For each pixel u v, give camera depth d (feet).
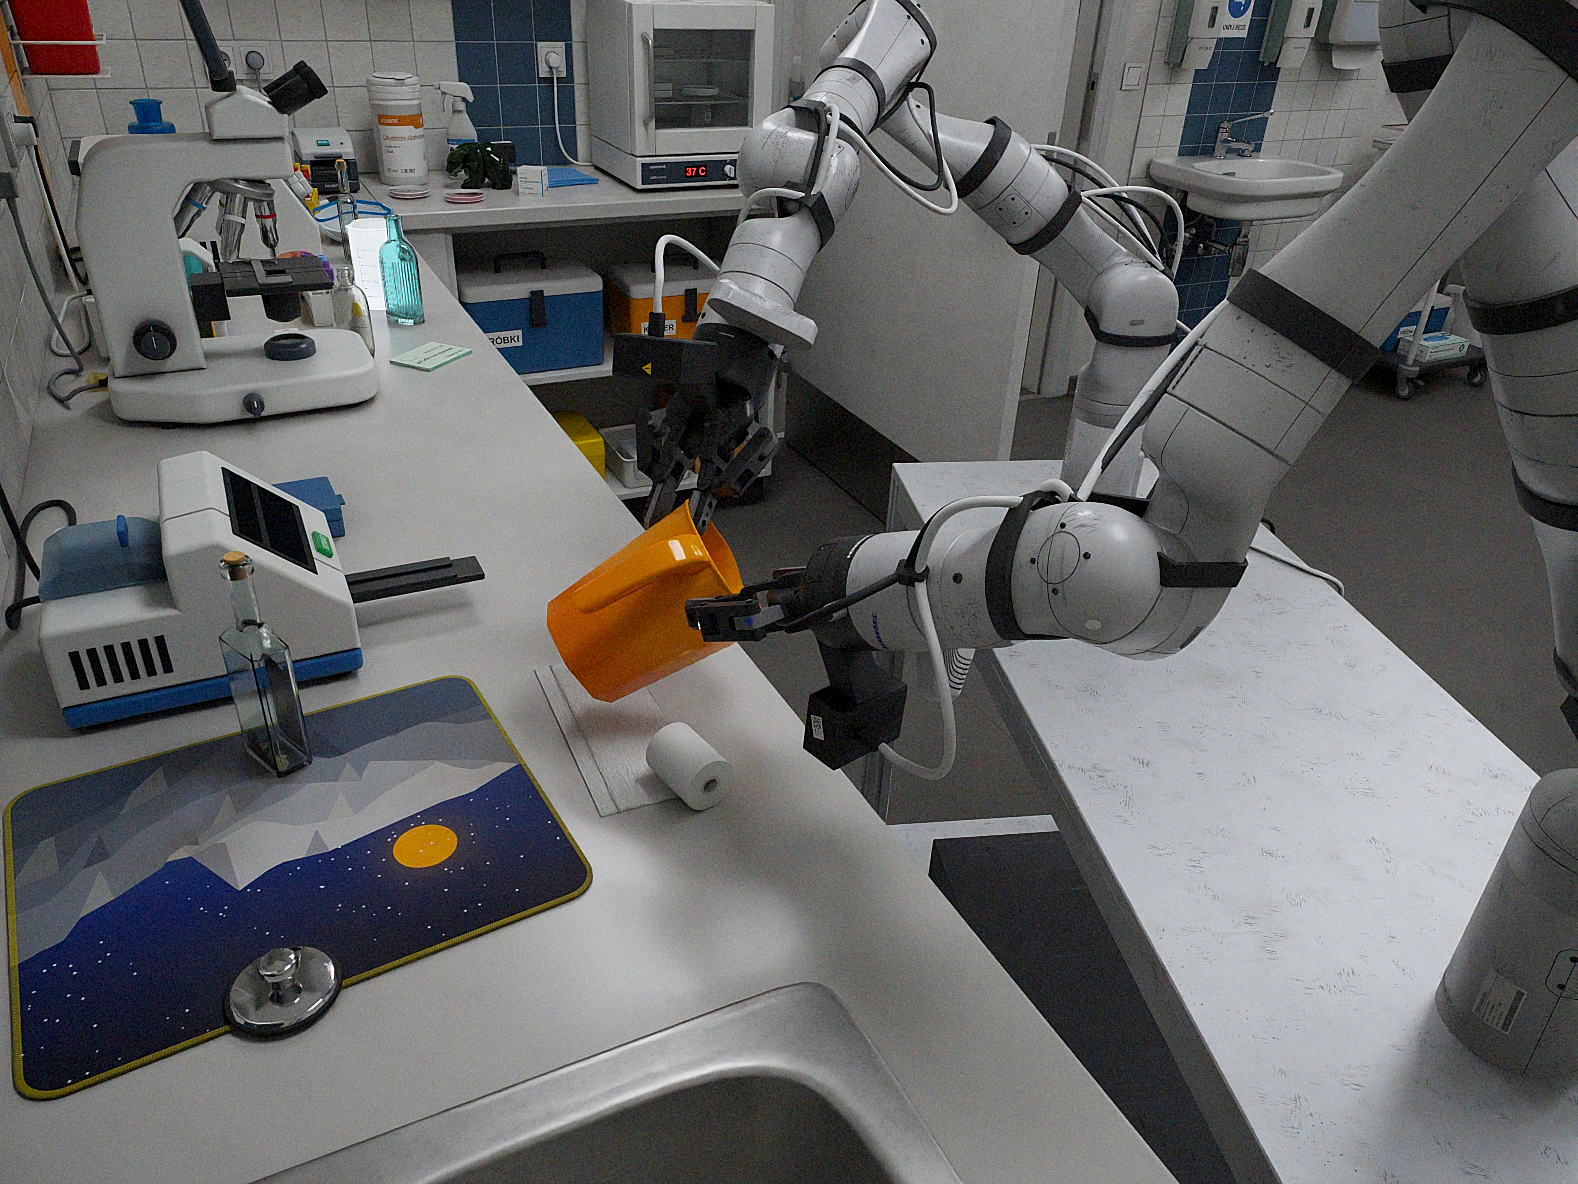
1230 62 12.815
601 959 2.424
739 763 3.008
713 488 3.002
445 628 3.514
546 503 4.289
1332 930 2.911
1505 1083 2.539
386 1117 2.089
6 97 5.809
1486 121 1.560
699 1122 2.215
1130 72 12.275
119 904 2.490
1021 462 5.418
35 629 3.418
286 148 4.596
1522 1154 2.391
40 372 5.172
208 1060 2.177
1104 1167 2.062
